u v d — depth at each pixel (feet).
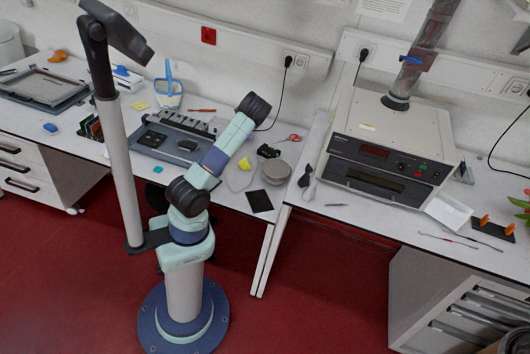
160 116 5.840
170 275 4.435
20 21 7.050
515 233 4.418
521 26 4.478
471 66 4.705
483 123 5.377
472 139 5.591
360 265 7.237
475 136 5.545
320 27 5.212
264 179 5.139
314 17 5.150
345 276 6.981
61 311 5.740
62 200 6.638
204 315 5.526
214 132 5.639
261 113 3.565
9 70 6.314
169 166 5.133
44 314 5.677
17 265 6.227
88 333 5.545
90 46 2.205
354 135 3.992
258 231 7.514
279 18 5.322
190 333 5.319
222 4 5.474
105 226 7.065
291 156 5.743
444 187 4.913
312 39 5.362
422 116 4.535
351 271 7.092
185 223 3.741
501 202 4.838
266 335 5.884
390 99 4.569
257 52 5.534
